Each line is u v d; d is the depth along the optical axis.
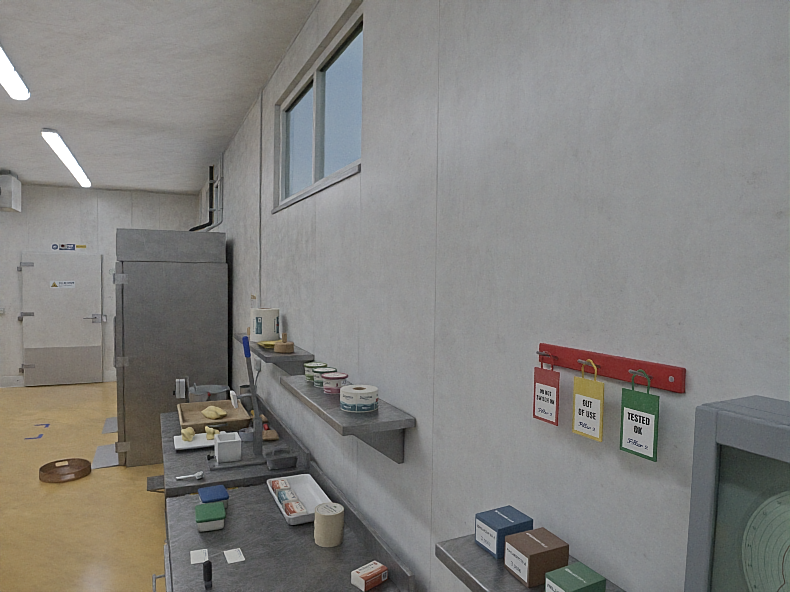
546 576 0.850
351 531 1.916
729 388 0.724
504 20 1.190
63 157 5.657
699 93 0.761
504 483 1.199
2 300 7.797
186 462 2.530
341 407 1.678
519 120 1.146
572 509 1.003
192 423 2.950
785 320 0.656
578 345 0.991
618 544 0.900
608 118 0.920
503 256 1.203
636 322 0.870
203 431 2.984
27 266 7.841
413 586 1.501
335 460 2.303
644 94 0.850
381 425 1.546
